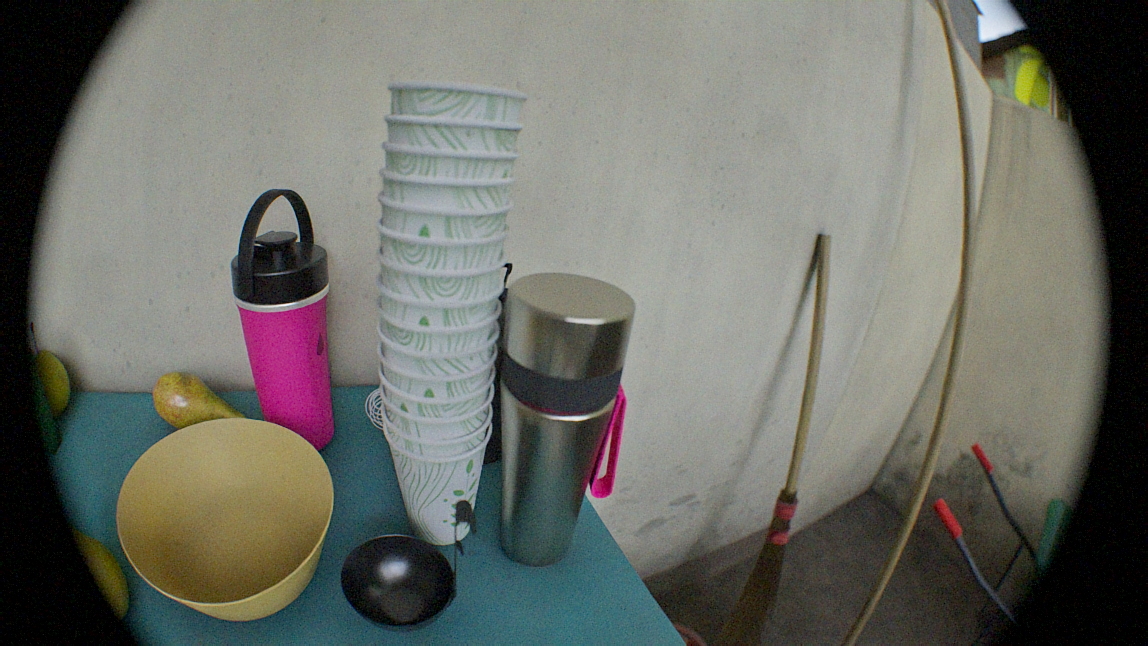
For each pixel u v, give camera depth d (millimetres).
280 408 362
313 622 238
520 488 299
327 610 252
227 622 205
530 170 533
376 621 248
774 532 875
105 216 315
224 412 385
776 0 551
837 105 687
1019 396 1040
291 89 380
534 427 270
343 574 255
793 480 856
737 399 888
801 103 652
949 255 1160
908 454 1519
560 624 286
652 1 491
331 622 244
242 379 479
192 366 441
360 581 272
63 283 299
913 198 918
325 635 232
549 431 268
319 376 385
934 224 1026
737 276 744
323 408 397
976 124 988
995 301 1156
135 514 204
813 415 1079
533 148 522
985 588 650
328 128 417
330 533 320
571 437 272
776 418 993
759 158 662
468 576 314
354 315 516
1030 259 989
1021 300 1042
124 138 296
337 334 515
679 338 746
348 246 480
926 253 1059
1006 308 1109
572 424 266
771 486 1149
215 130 357
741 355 834
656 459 859
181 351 427
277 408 362
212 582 227
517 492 302
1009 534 964
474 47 443
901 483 1534
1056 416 857
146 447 321
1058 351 873
